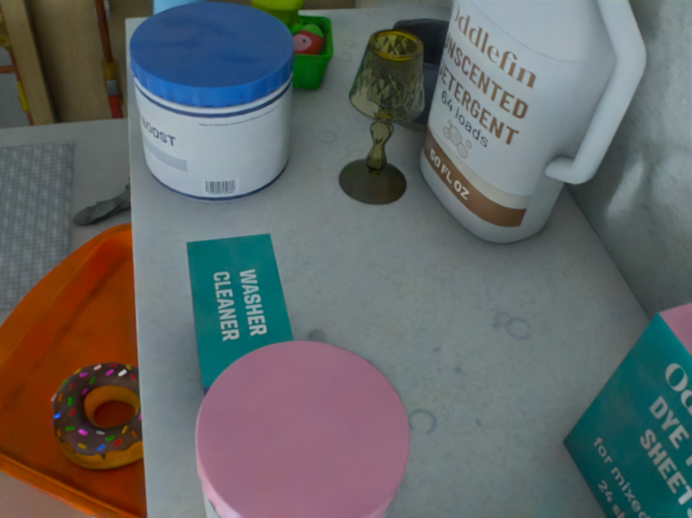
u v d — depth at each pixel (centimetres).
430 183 61.8
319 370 28.9
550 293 55.4
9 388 58.9
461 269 56.3
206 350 38.9
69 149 82.3
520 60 46.3
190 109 51.3
